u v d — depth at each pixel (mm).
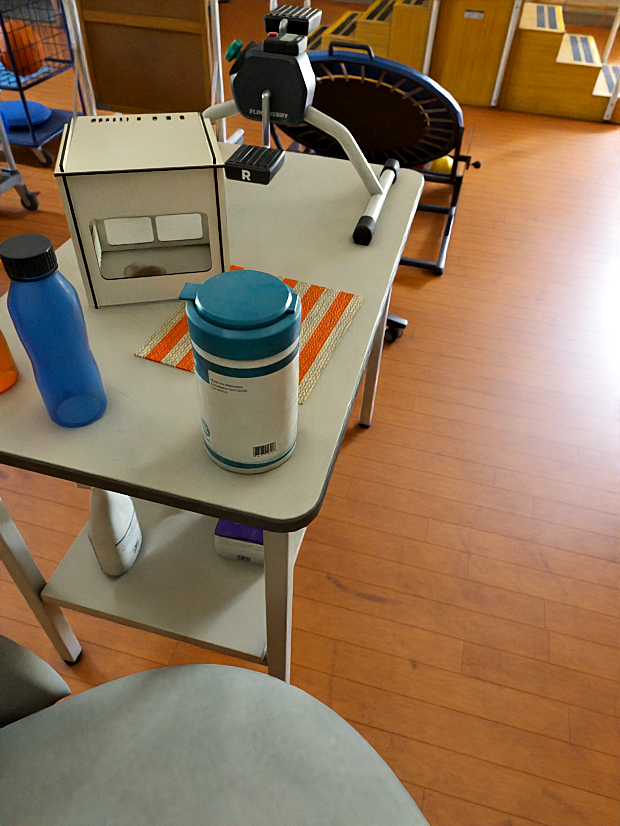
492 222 2715
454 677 1239
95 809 556
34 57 2734
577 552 1469
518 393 1883
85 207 761
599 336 2118
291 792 569
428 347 2034
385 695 1208
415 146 2441
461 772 1114
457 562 1436
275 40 962
